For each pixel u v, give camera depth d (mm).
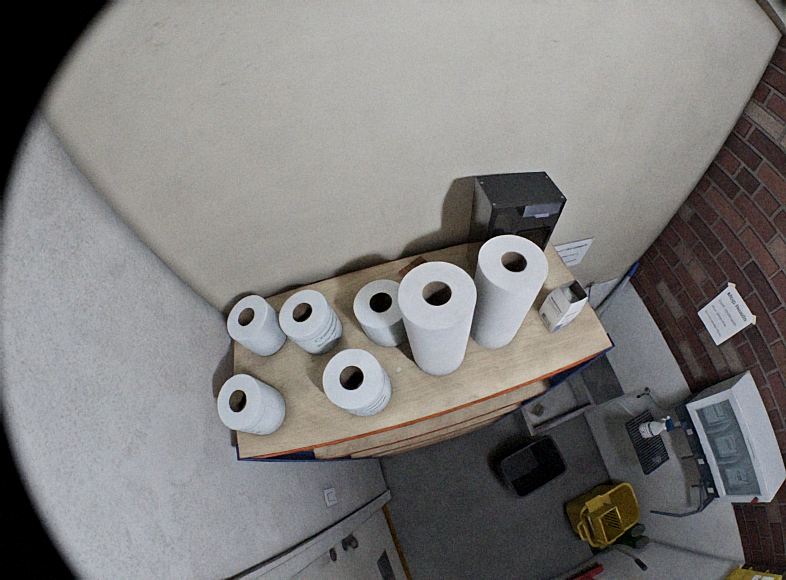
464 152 513
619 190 748
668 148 620
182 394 419
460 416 922
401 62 326
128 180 266
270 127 340
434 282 402
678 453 1174
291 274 643
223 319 656
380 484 1777
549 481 1522
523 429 2052
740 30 242
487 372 570
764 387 670
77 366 184
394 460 2021
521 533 1731
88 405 187
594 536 1365
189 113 252
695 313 1003
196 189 359
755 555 528
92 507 126
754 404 671
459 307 379
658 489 1336
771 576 346
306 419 511
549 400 2227
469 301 384
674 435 1206
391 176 512
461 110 429
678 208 950
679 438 1167
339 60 294
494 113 449
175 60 178
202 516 331
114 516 155
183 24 144
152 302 387
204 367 521
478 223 539
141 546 170
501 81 393
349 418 517
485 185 475
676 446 1190
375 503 1435
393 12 253
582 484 1902
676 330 1136
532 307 646
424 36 297
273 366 563
